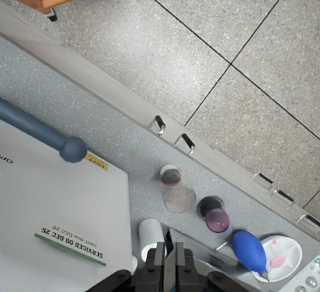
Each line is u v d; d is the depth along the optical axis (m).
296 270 0.632
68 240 0.216
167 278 0.487
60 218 0.242
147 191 0.501
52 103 0.423
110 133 0.453
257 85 1.406
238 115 1.447
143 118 0.755
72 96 0.424
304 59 1.397
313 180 1.669
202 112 1.410
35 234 0.200
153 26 1.235
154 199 0.509
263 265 0.478
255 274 0.582
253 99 1.429
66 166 0.330
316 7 1.317
